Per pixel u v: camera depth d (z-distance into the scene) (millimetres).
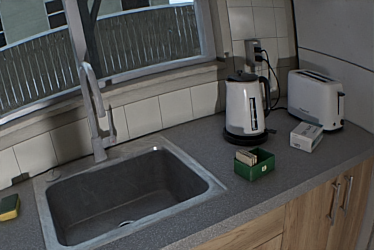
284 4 1170
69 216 1203
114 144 1268
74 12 1020
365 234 1223
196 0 1154
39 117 1097
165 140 1210
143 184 1248
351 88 1033
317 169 878
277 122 1188
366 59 873
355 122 1089
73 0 994
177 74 1188
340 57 1017
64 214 1191
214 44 1255
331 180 959
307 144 955
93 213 1231
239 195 856
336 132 1050
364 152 911
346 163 890
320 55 1133
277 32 1235
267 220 916
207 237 798
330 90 952
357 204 1118
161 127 1300
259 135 1053
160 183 1263
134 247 783
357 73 960
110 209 1245
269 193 835
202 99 1297
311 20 1075
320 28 1048
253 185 879
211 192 889
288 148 1008
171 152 1132
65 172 1172
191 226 799
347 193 1043
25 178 1206
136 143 1240
